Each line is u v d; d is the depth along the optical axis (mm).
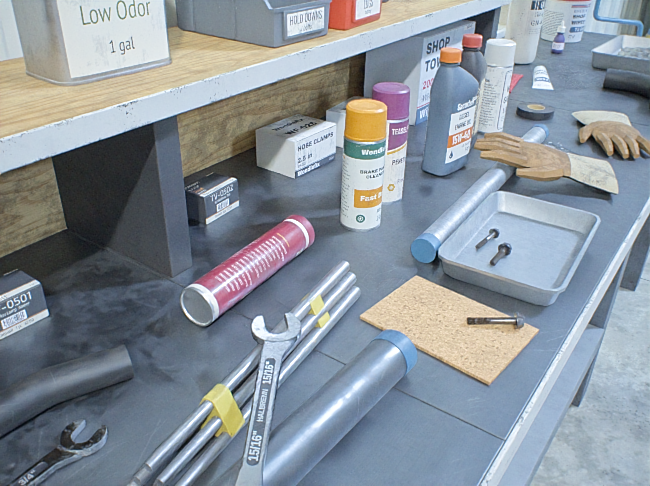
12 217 905
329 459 598
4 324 742
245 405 638
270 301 824
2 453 597
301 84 1382
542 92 1707
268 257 838
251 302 821
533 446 1478
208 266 897
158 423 634
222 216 1034
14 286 756
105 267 890
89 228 946
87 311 798
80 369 648
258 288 850
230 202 1045
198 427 618
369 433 627
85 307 805
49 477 574
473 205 1016
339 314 780
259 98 1278
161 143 774
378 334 767
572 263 911
